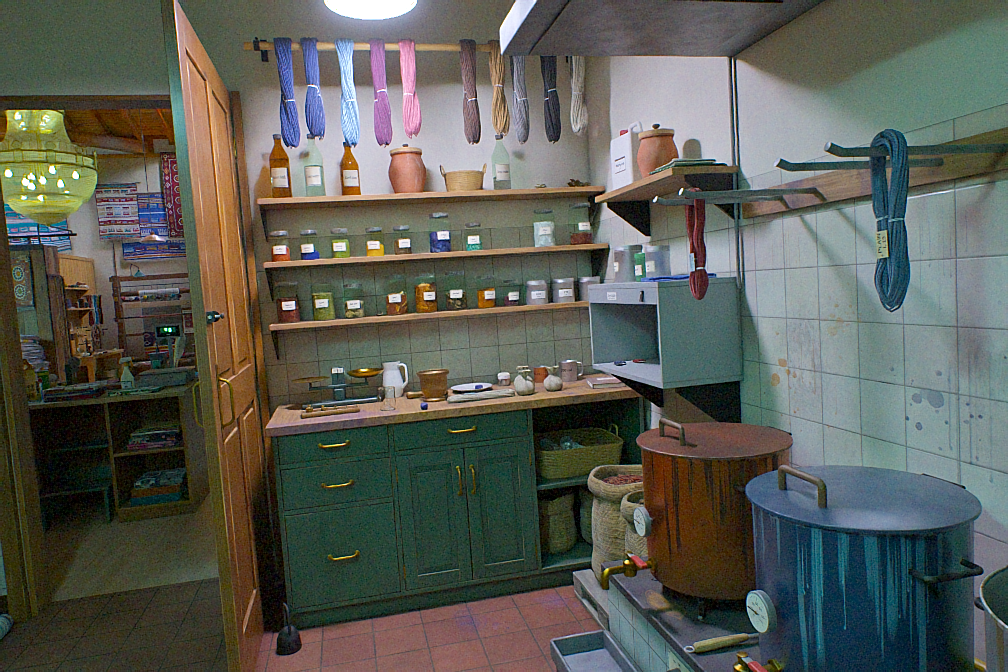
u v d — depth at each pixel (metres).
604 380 3.223
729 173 2.275
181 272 12.347
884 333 1.720
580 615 2.802
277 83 3.236
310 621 2.865
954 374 1.531
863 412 1.813
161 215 12.193
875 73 1.679
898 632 1.228
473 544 2.966
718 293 2.307
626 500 2.504
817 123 1.893
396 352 3.433
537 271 3.570
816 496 1.375
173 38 2.121
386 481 2.867
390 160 3.372
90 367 10.112
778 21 1.954
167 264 12.288
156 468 5.105
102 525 4.411
